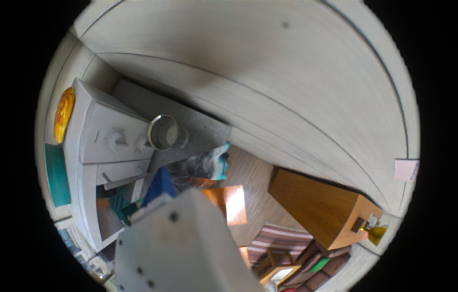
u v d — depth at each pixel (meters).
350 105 0.070
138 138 0.247
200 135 0.367
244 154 1.268
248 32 0.068
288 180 0.957
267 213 1.207
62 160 0.076
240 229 1.186
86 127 0.097
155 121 0.267
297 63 0.075
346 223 0.248
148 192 0.111
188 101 0.385
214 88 0.204
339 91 0.069
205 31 0.081
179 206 0.061
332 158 0.212
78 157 0.094
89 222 0.086
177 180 0.181
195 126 0.369
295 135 0.224
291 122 0.183
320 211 0.449
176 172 0.182
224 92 0.203
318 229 0.380
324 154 0.222
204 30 0.080
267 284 0.669
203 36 0.088
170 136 0.347
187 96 0.331
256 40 0.073
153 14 0.059
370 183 0.159
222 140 0.366
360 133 0.085
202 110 0.424
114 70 0.335
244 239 1.171
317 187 0.579
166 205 0.067
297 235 1.161
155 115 0.372
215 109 0.336
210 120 0.371
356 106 0.064
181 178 0.195
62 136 0.078
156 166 0.356
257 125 0.295
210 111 0.385
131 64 0.223
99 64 0.230
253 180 1.244
